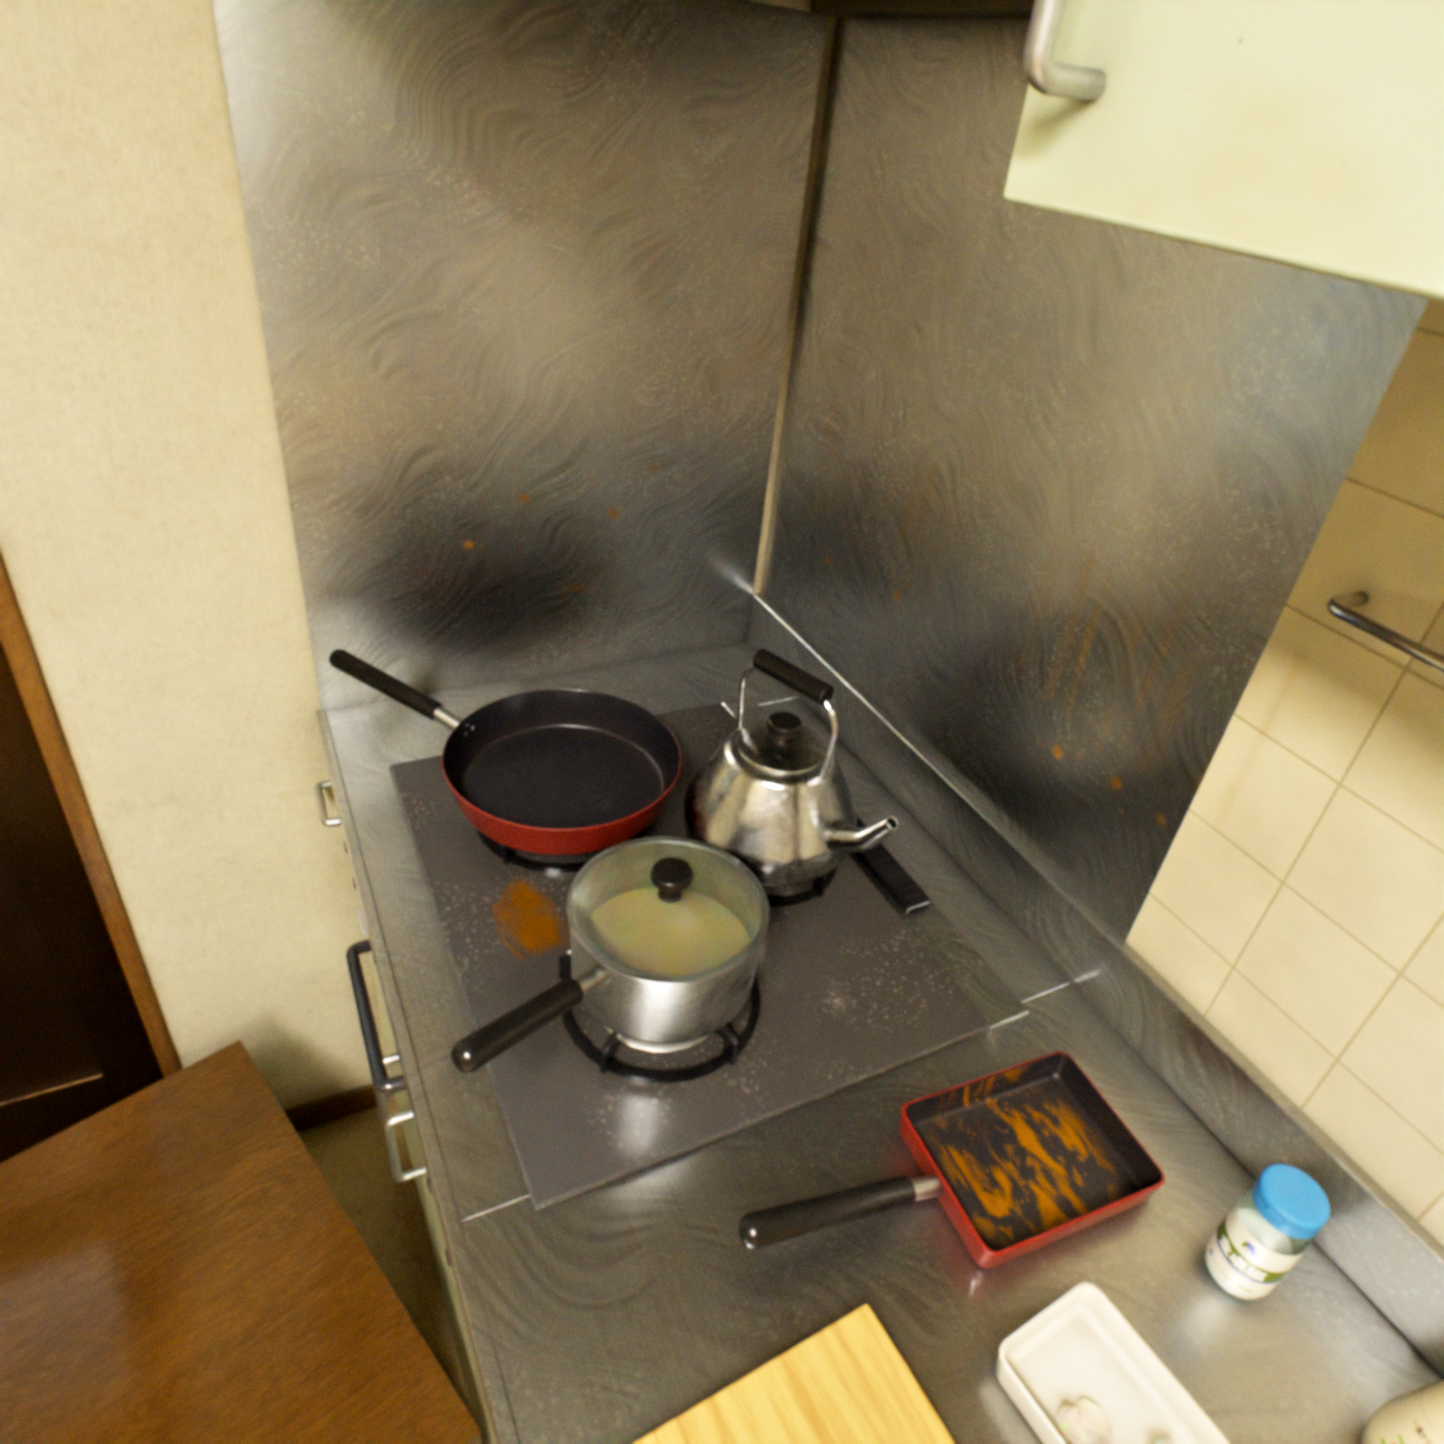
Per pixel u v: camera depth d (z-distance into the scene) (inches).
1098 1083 34.39
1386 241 11.07
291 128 34.78
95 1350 37.81
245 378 38.75
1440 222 10.55
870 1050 34.24
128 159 33.30
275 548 43.03
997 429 37.15
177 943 52.13
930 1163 29.89
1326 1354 27.34
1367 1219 28.35
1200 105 12.77
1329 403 25.70
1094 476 33.34
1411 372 23.77
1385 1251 28.00
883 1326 26.80
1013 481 36.89
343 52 34.24
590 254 42.06
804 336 47.99
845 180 42.76
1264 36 11.86
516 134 38.17
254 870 51.83
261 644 45.17
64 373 35.87
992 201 35.20
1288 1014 30.15
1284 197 12.01
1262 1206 26.74
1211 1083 32.72
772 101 41.89
